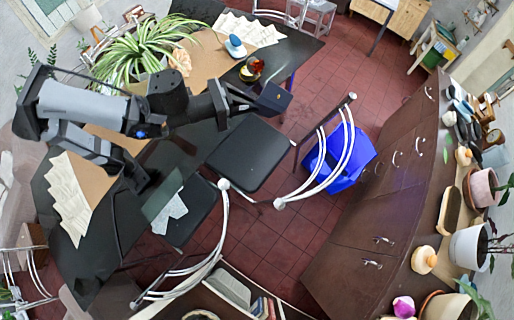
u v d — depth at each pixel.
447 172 0.453
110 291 0.665
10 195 0.754
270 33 0.751
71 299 0.438
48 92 0.156
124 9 1.369
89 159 0.335
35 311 0.659
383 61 1.768
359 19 2.164
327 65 1.682
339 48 1.806
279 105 0.434
